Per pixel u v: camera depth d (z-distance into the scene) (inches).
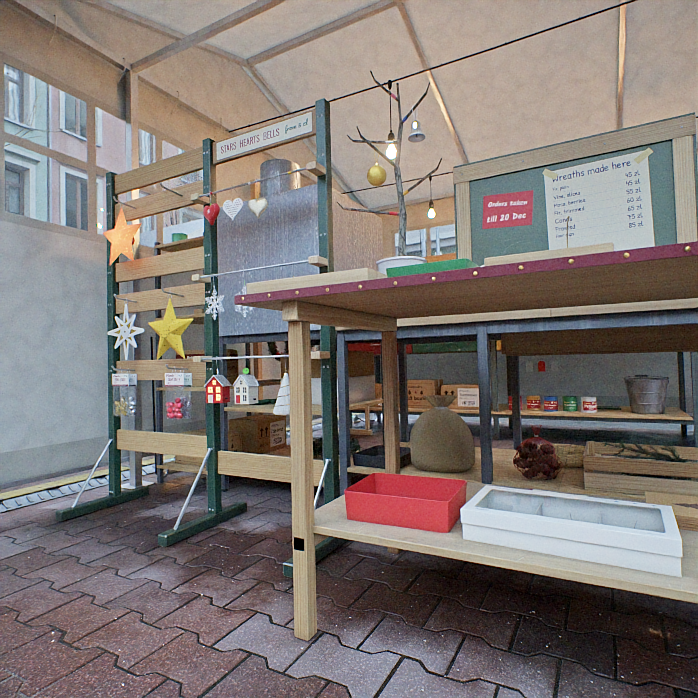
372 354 104.55
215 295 70.60
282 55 132.98
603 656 38.85
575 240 61.20
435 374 186.42
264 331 87.11
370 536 40.34
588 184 60.56
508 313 65.14
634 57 121.69
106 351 95.10
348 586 52.07
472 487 54.59
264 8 83.76
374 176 54.57
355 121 153.21
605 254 29.26
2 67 80.34
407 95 141.40
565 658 38.83
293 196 84.37
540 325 64.07
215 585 53.09
